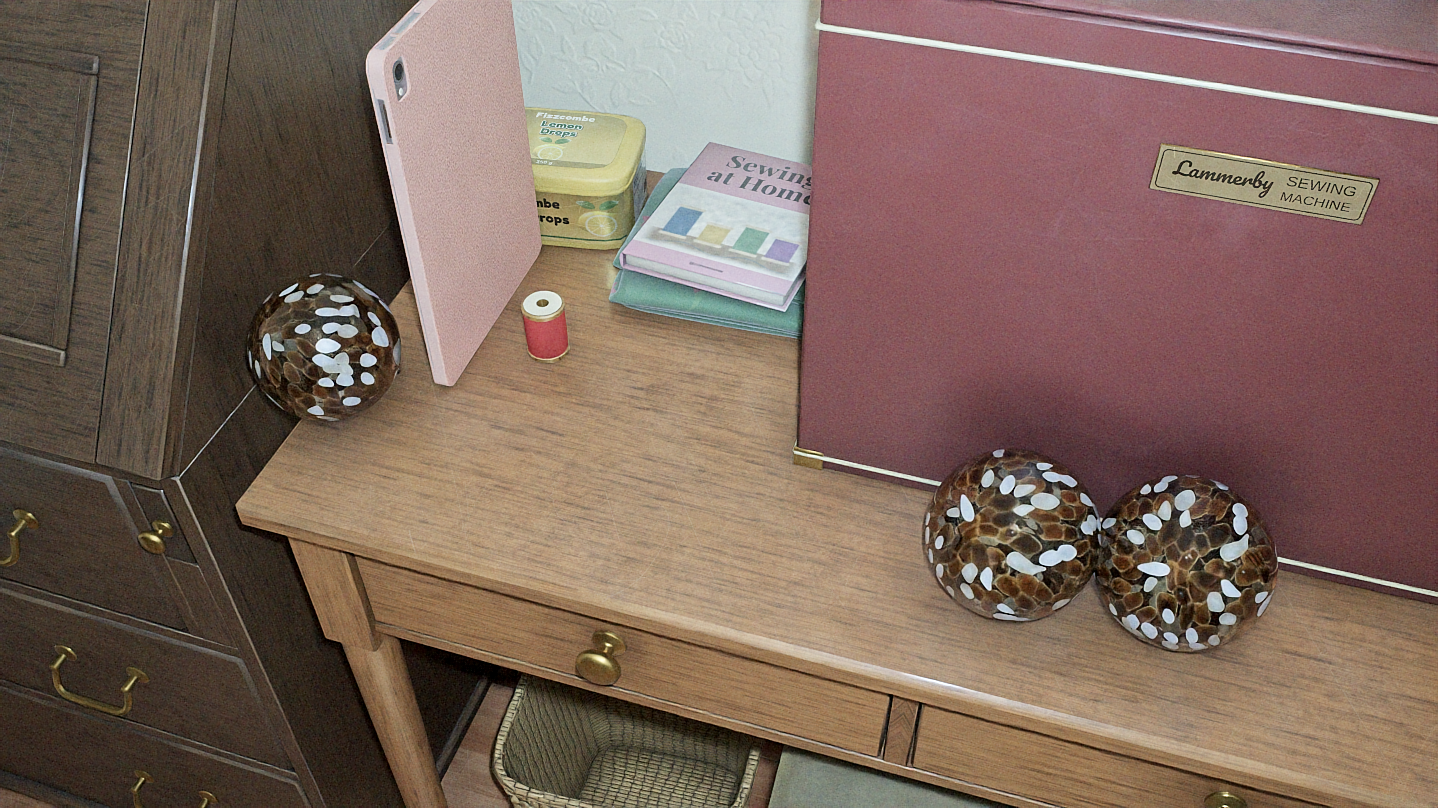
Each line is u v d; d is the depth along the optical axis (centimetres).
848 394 78.3
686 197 98.1
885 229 69.1
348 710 116.8
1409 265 61.0
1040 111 61.5
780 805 96.7
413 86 75.3
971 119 63.0
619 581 77.2
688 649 81.1
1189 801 75.8
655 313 95.1
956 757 80.2
